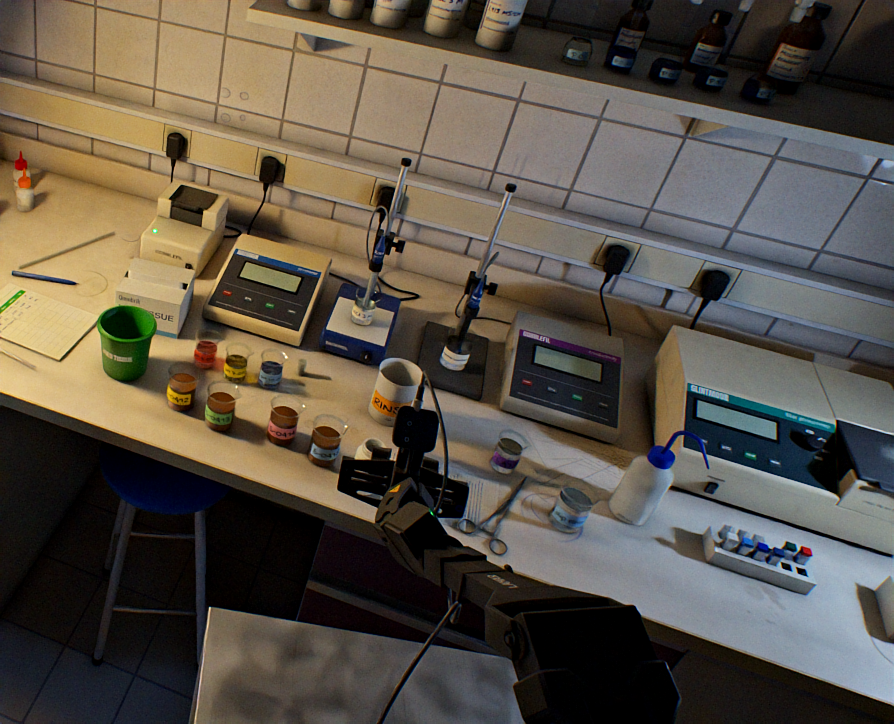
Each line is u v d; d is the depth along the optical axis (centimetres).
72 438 215.5
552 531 124.2
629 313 167.3
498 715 97.2
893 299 146.2
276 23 137.5
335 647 102.2
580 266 167.3
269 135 176.1
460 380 148.7
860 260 148.2
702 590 118.1
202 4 165.8
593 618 56.1
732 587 119.1
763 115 120.4
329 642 102.7
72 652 196.6
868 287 148.8
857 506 123.6
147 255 169.4
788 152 142.9
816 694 110.0
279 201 183.9
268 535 230.6
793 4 131.4
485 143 160.7
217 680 97.2
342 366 151.1
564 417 140.7
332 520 125.1
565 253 162.2
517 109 155.2
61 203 188.6
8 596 204.1
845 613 117.4
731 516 130.5
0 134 199.5
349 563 133.7
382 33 134.0
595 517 127.4
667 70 125.8
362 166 168.3
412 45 131.6
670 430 135.3
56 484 213.9
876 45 130.4
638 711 53.5
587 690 52.7
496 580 66.4
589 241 159.2
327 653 101.4
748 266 151.3
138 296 149.0
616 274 158.5
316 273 161.7
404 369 139.9
